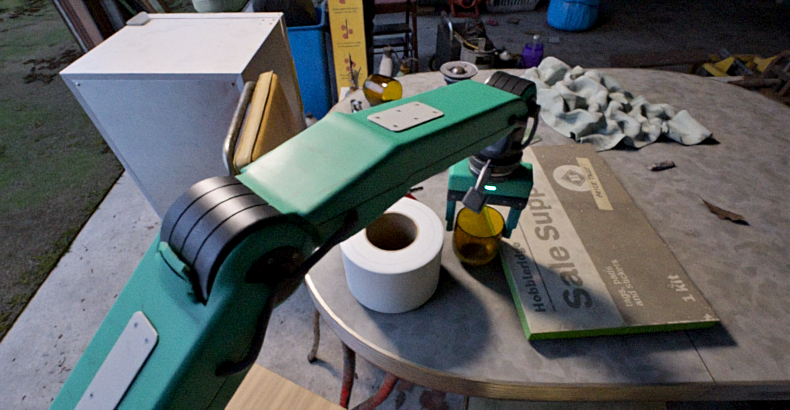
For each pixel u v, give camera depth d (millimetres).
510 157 459
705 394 506
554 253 600
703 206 711
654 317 520
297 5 1739
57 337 1379
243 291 200
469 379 495
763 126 892
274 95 859
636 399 521
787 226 672
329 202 224
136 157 1130
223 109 995
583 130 844
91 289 1524
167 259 206
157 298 216
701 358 511
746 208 705
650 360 509
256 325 222
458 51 2288
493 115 340
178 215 210
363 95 1025
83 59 989
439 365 510
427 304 575
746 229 669
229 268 194
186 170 1161
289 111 943
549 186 711
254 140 705
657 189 745
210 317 196
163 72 926
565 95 901
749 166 790
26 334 1389
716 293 580
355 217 242
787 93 1555
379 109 303
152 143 1088
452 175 495
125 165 1156
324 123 273
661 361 508
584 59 2927
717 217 690
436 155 298
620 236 623
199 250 198
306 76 2036
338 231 230
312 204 221
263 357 1317
